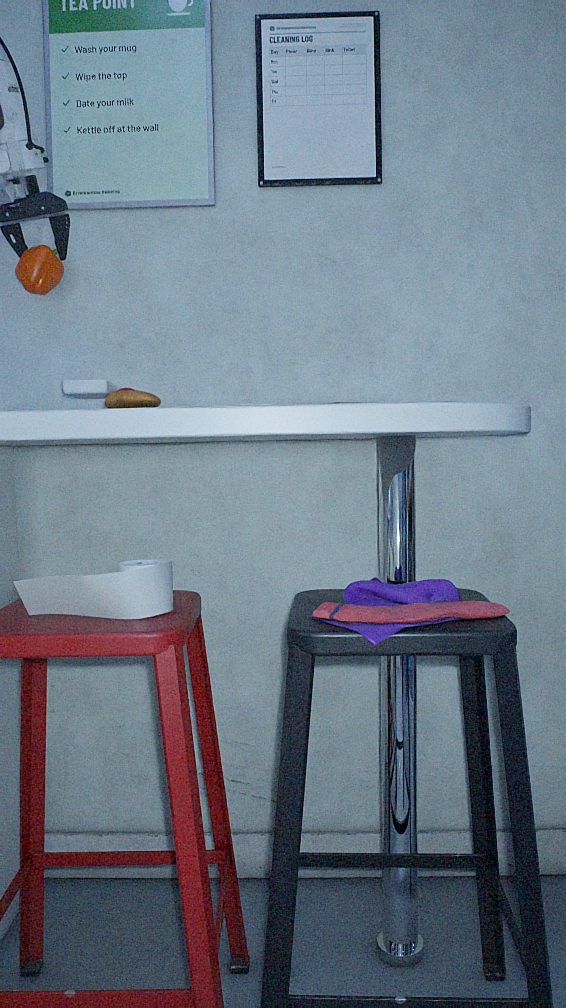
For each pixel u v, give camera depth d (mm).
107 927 1344
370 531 1452
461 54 1385
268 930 882
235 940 1233
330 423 986
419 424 983
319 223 1413
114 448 1452
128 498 1459
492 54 1384
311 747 1485
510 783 849
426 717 1475
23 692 1135
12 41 1403
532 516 1443
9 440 1000
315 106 1391
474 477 1440
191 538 1461
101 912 1390
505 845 1475
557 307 1414
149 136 1402
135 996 880
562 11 1375
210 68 1391
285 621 1468
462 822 1488
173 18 1386
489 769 1126
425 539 1451
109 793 1501
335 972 1216
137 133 1402
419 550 1452
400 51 1388
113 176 1409
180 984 1194
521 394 1427
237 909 1209
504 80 1387
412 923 1235
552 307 1414
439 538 1450
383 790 1235
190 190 1407
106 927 1344
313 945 1286
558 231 1404
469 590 1093
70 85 1399
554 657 1461
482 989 1167
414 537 1197
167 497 1457
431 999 858
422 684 1471
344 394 1435
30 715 1159
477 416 1001
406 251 1413
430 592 981
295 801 864
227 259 1422
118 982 1200
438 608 926
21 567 1473
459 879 1476
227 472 1450
